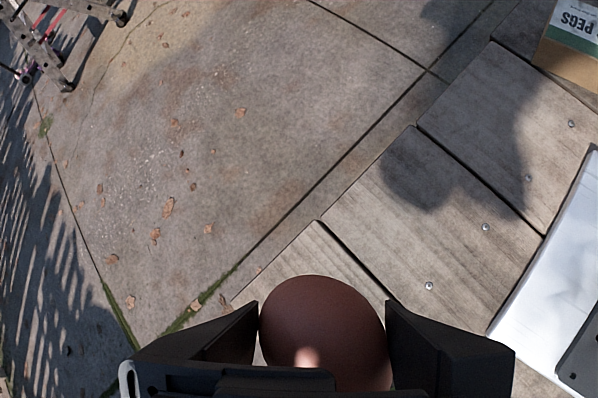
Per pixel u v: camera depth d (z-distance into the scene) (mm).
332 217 354
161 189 1514
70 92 2094
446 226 308
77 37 2289
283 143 1324
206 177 1428
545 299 244
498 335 252
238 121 1433
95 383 1431
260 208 1297
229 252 1304
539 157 286
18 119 2404
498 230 288
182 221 1425
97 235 1628
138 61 1836
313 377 78
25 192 2061
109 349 1437
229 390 68
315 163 1254
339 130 1248
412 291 307
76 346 1533
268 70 1439
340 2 1387
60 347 1584
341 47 1329
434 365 89
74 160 1866
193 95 1576
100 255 1587
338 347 128
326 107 1290
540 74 300
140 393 79
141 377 79
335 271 339
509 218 287
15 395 1697
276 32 1478
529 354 238
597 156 249
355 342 130
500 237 286
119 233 1563
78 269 1638
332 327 131
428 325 110
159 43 1799
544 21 307
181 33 1742
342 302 140
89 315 1536
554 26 257
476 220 299
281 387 72
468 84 329
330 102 1289
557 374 218
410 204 327
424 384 95
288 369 80
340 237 346
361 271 330
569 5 254
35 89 2390
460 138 321
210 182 1414
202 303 1298
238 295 373
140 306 1416
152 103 1683
